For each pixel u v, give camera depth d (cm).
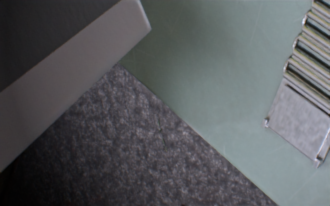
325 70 20.8
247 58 22.5
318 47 20.8
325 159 21.5
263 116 22.5
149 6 24.5
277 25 21.7
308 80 21.4
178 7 23.8
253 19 22.2
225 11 22.7
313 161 21.6
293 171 22.2
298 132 21.6
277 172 22.6
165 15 24.1
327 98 21.1
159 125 153.2
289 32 21.5
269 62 22.1
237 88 22.9
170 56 24.3
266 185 22.9
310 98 21.3
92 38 5.1
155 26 24.5
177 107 24.5
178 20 23.8
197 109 24.0
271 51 22.0
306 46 21.3
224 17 22.8
